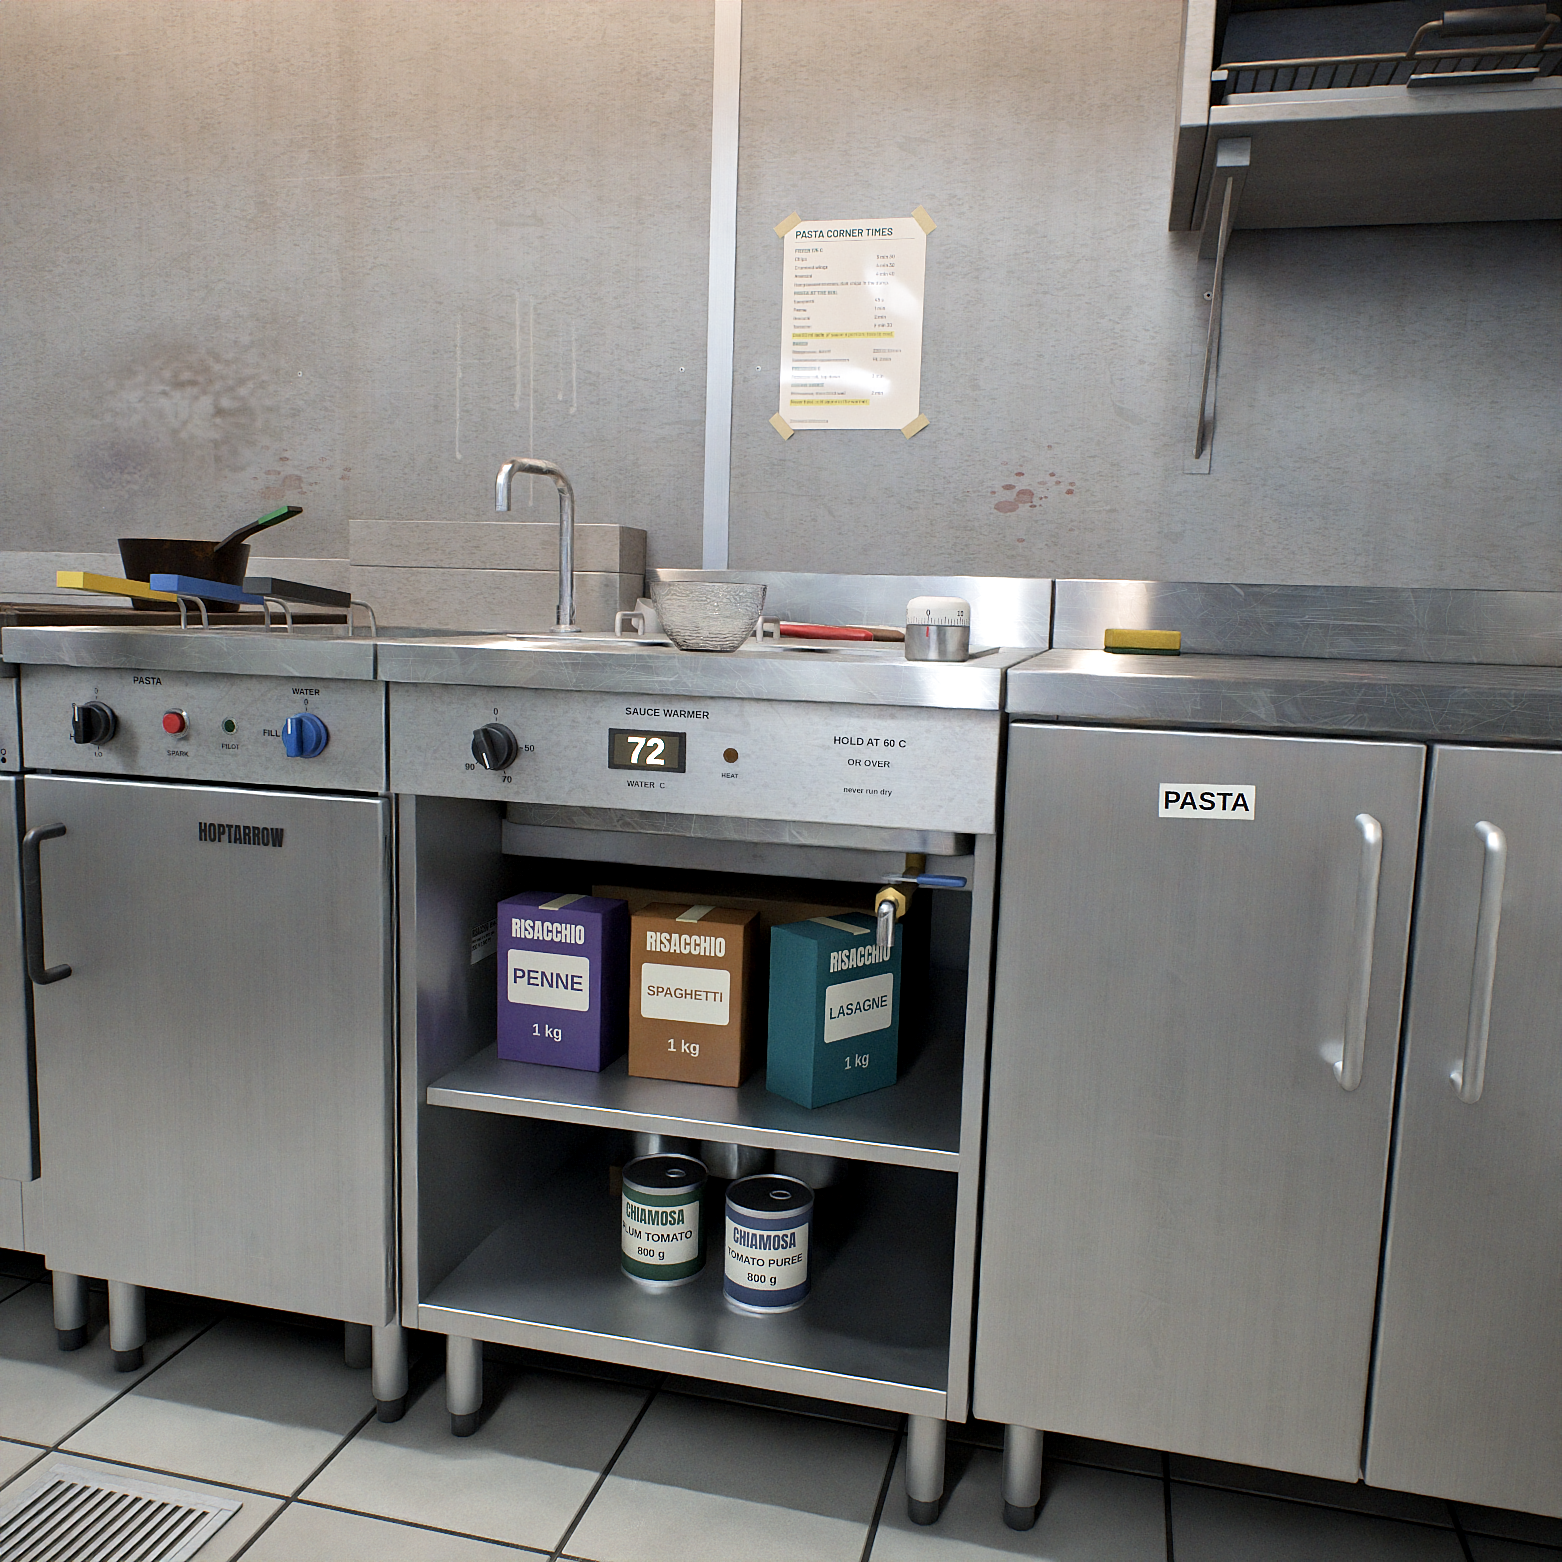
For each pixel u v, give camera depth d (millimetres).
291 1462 1484
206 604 1952
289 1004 1445
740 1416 1594
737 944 1469
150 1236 1526
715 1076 1493
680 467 2071
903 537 2002
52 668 1471
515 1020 1546
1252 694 1156
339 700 1392
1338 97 1420
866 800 1270
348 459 2204
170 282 2243
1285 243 1831
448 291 2128
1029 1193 1270
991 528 1970
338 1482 1453
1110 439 1916
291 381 2212
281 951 1440
